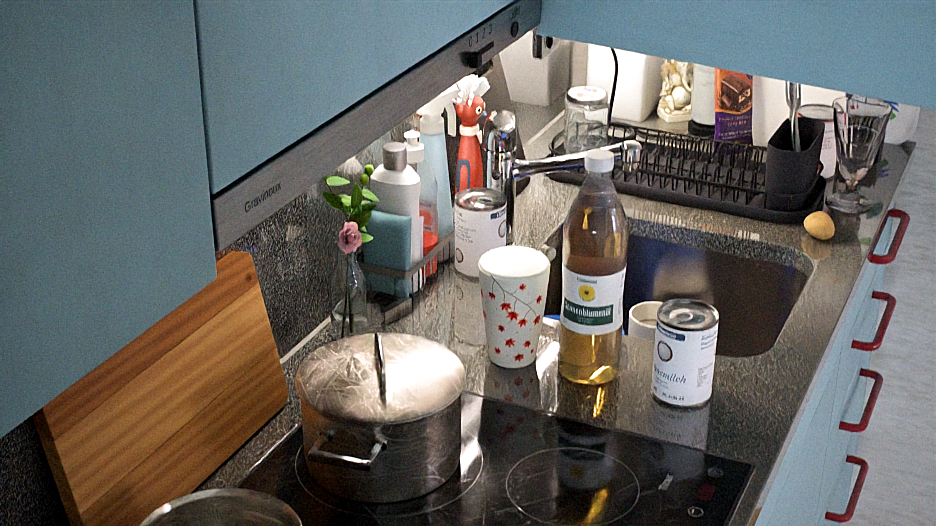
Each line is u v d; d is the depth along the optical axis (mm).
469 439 1570
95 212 812
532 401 1643
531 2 1394
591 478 1504
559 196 2184
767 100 2331
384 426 1412
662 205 2155
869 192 2205
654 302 2129
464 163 2036
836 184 2234
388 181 1803
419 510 1451
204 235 925
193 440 1472
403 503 1462
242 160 951
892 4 1244
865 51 1274
